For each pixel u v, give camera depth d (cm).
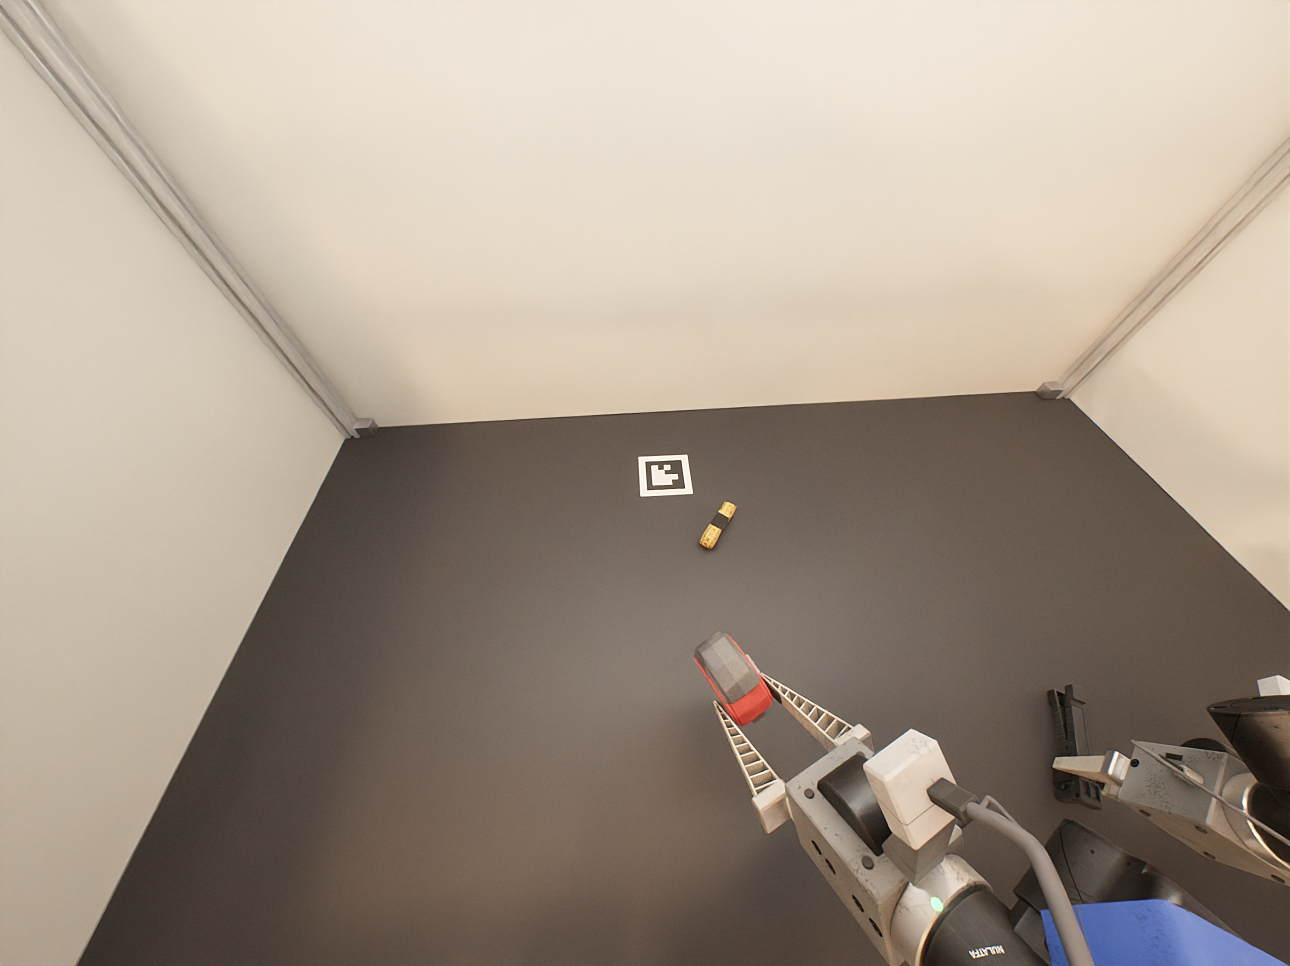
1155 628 59.6
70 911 40.5
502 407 84.0
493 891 43.6
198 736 52.4
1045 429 83.9
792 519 71.3
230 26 42.3
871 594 63.0
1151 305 72.5
